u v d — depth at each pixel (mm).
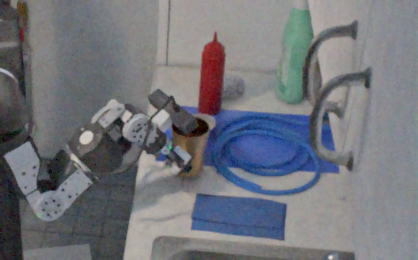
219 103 1828
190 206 1573
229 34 1967
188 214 1553
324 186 1623
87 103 2866
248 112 1852
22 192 1437
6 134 1403
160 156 1558
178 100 1899
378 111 675
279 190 1597
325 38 801
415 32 577
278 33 1947
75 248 2085
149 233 1508
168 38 1999
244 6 1920
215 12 1940
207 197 1588
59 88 2846
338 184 1628
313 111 743
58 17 2687
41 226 2857
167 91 1933
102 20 2671
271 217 1536
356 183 743
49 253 2070
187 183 1634
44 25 2712
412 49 582
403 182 580
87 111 2885
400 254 575
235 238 1495
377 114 678
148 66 2745
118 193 3009
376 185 663
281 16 1921
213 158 1688
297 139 1722
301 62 1817
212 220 1530
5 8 1612
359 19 783
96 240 2793
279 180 1640
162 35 1997
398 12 631
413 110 568
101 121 1471
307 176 1651
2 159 1396
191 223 1528
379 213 646
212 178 1647
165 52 2022
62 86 2840
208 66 1768
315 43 806
